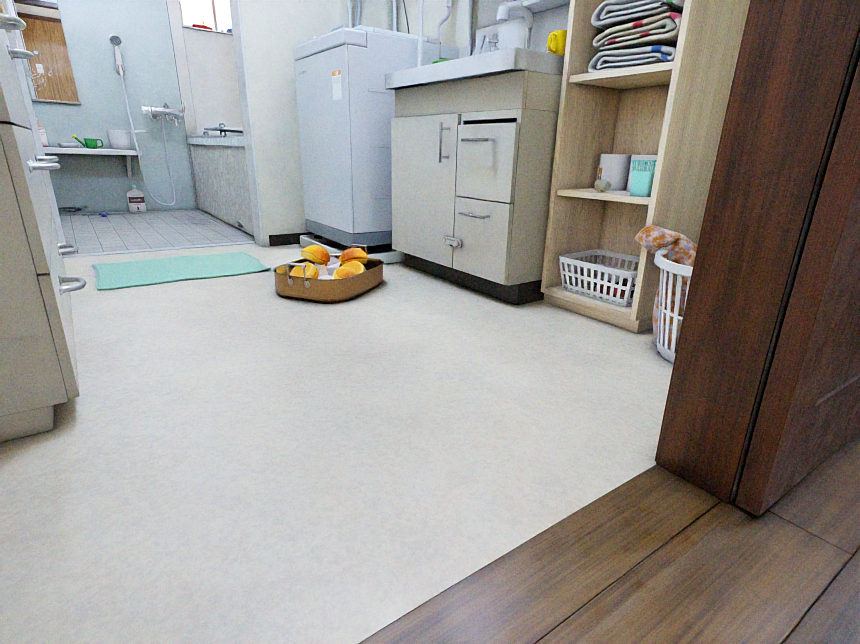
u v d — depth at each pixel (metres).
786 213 0.647
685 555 0.675
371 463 0.848
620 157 1.622
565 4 1.804
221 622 0.564
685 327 0.781
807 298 0.641
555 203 1.657
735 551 0.685
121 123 3.573
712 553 0.680
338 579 0.621
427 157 1.908
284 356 1.271
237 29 2.334
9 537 0.681
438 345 1.368
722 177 0.701
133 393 1.067
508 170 1.569
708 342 0.756
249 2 2.300
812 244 0.627
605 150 1.730
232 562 0.643
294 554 0.657
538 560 0.657
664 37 1.319
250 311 1.608
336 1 2.518
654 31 1.336
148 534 0.687
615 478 0.827
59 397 0.919
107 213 3.592
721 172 0.701
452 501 0.761
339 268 1.774
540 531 0.707
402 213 2.124
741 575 0.647
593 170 1.723
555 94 1.570
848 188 0.591
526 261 1.709
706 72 1.328
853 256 0.653
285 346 1.334
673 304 1.331
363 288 1.806
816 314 0.637
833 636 0.572
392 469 0.833
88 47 3.364
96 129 3.502
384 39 2.053
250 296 1.768
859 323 0.784
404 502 0.757
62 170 3.458
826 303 0.645
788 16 0.613
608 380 1.183
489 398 1.081
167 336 1.383
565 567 0.648
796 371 0.665
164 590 0.603
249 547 0.667
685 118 1.333
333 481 0.800
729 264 0.713
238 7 2.278
